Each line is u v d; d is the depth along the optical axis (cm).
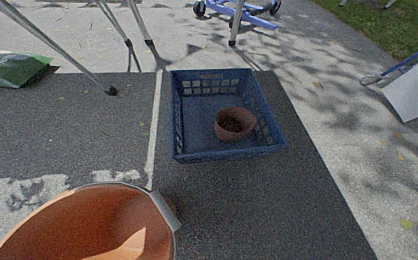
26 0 122.3
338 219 48.2
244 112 49.2
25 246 25.3
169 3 137.6
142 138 59.7
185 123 63.7
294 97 78.5
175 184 50.9
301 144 62.9
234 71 59.5
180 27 113.3
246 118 50.5
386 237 46.2
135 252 39.6
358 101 79.9
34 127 59.4
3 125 59.1
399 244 45.4
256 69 89.9
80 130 60.0
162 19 118.7
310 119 70.8
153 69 83.9
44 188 47.8
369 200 52.0
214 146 58.6
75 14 114.2
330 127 68.9
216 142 59.6
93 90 72.3
